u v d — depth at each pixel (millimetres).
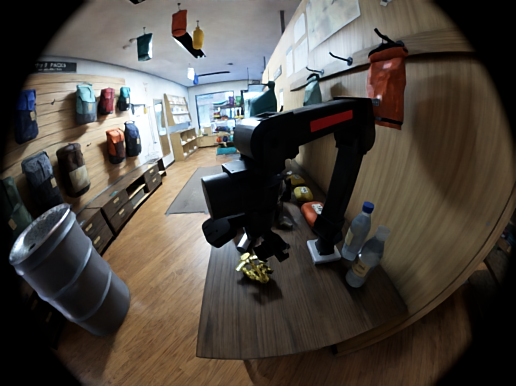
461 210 151
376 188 444
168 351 598
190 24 1148
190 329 768
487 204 87
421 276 240
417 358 326
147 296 934
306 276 417
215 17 1109
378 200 437
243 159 235
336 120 229
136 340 595
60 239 396
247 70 3789
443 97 149
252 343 260
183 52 1950
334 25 408
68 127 905
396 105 235
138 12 586
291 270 441
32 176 426
